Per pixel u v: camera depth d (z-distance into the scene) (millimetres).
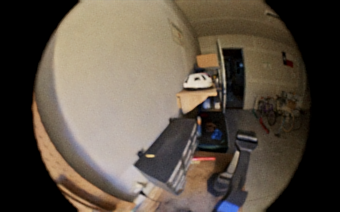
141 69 329
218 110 1289
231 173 276
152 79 398
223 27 1420
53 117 51
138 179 282
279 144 681
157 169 248
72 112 107
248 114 2238
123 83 258
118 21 167
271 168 451
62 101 79
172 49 581
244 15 568
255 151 1006
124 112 267
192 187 384
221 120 996
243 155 177
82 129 131
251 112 2274
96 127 172
